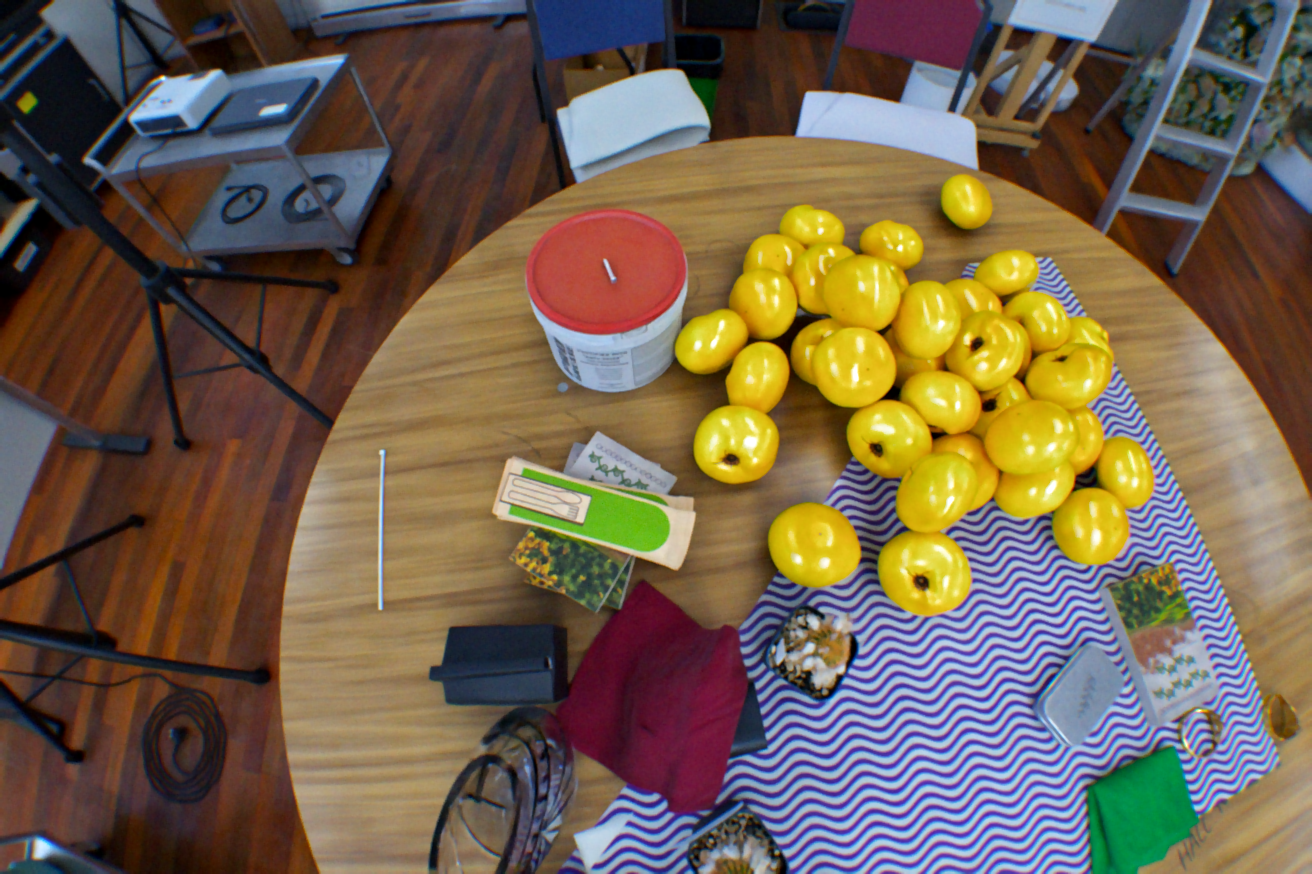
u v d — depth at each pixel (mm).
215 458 1433
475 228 1825
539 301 551
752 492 608
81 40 2151
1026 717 488
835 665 422
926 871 428
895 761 478
